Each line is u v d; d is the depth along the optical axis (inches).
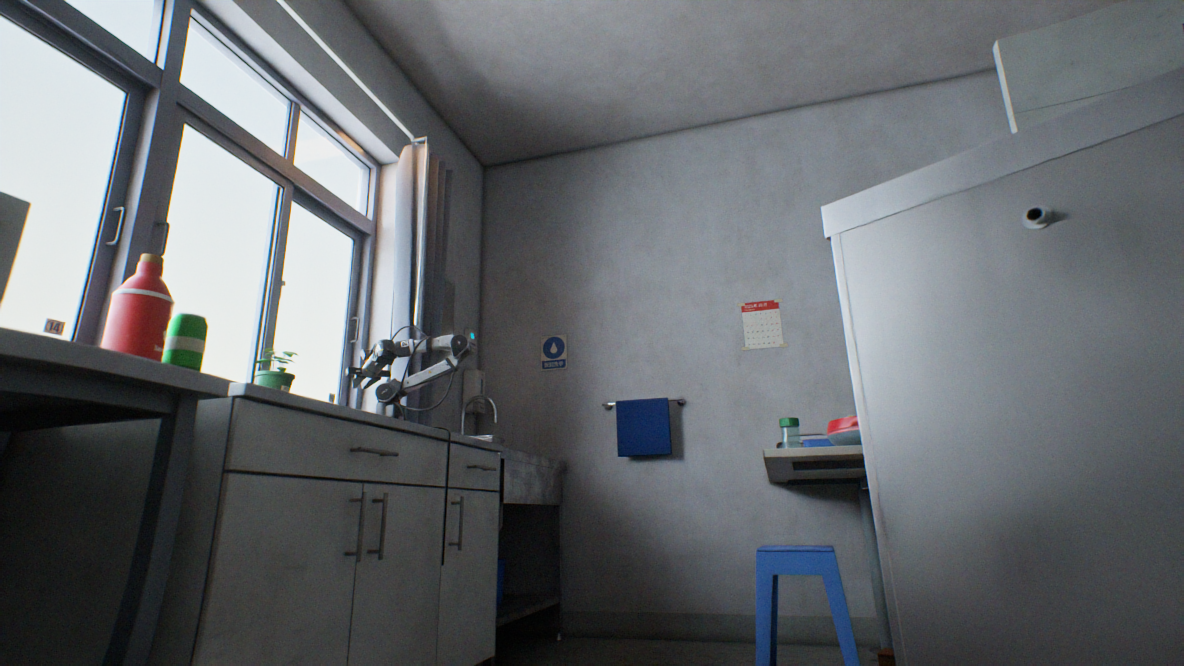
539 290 146.60
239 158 90.11
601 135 148.64
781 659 100.51
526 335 144.27
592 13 113.52
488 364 144.96
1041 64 77.90
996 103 128.57
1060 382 39.74
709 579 118.97
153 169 76.23
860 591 111.54
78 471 53.35
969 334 43.93
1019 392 41.16
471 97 134.90
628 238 143.73
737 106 139.72
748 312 130.85
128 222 73.41
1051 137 42.64
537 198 153.87
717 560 119.47
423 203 112.45
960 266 45.18
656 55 123.94
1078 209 40.86
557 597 120.94
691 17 114.92
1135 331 37.87
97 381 42.29
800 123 139.50
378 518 66.72
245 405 51.35
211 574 47.11
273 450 53.72
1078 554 37.80
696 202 141.36
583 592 124.82
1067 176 41.63
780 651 106.48
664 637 118.43
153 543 44.48
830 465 74.01
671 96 135.82
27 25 69.09
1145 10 76.34
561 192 152.37
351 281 113.78
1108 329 38.66
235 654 48.22
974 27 119.40
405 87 127.31
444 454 81.21
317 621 56.73
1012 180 43.82
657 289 138.17
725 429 125.65
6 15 67.96
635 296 139.21
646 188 145.99
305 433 57.56
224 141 87.58
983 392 42.64
